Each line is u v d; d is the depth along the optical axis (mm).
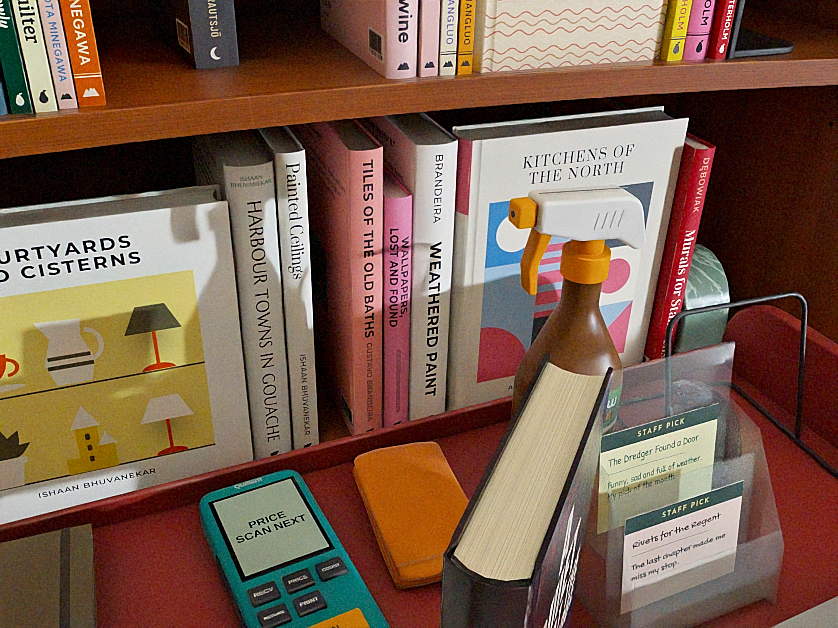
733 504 526
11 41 533
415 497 580
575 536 378
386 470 603
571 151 751
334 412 866
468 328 807
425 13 639
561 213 529
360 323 758
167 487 585
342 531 581
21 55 543
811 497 623
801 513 609
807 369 687
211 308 689
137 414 712
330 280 809
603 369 597
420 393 826
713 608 514
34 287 626
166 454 743
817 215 926
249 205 660
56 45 548
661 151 788
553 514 297
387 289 754
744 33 803
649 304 881
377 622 491
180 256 657
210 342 705
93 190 891
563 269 567
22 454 690
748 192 1020
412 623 516
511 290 803
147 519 587
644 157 784
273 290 707
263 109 612
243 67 674
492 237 765
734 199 1045
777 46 758
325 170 756
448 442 668
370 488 587
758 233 1016
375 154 682
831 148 893
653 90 723
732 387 742
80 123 562
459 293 787
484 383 849
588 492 394
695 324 892
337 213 741
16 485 702
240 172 645
